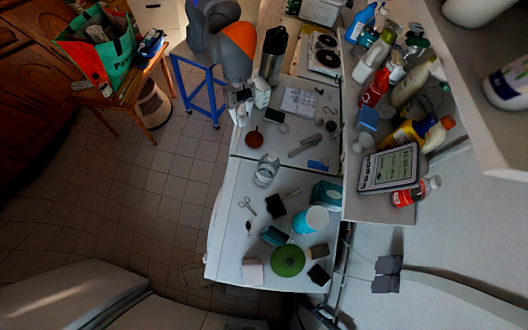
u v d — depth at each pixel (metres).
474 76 0.204
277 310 1.477
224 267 0.843
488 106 0.183
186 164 1.852
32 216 1.426
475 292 0.327
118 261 1.409
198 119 2.032
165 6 1.607
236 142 1.069
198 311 1.268
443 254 0.401
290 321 1.383
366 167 0.541
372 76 0.575
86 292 0.872
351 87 0.690
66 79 1.570
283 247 0.896
